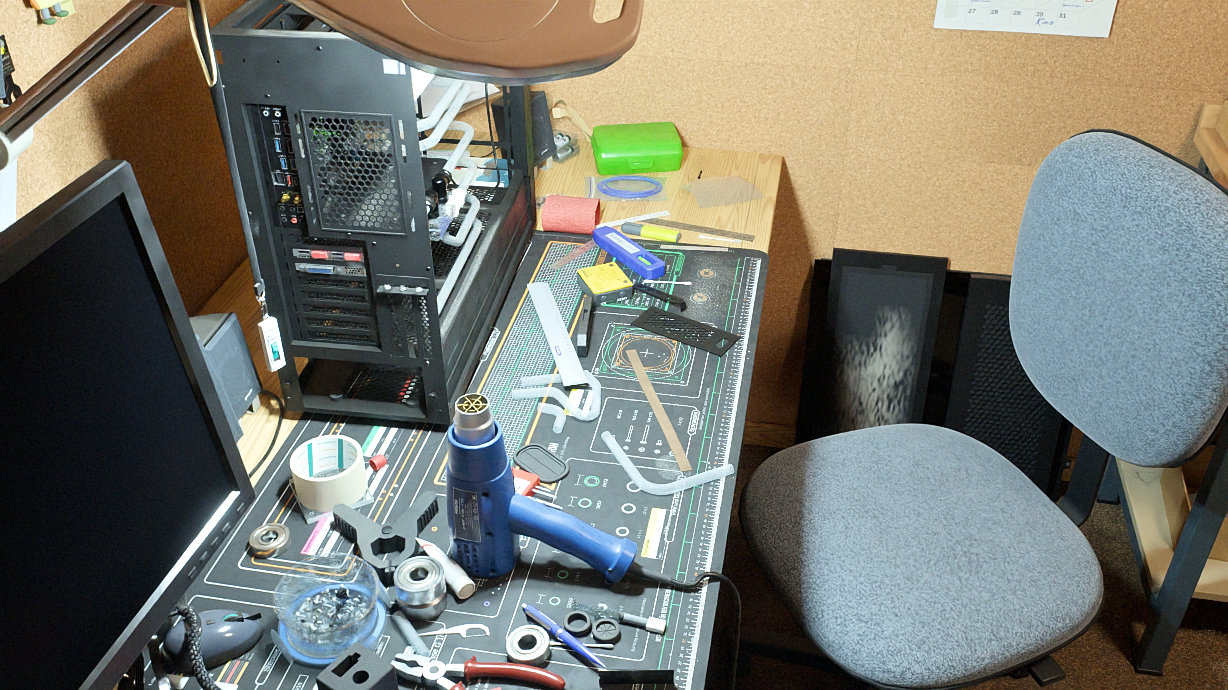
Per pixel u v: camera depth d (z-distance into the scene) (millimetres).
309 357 1467
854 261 2321
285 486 1428
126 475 951
